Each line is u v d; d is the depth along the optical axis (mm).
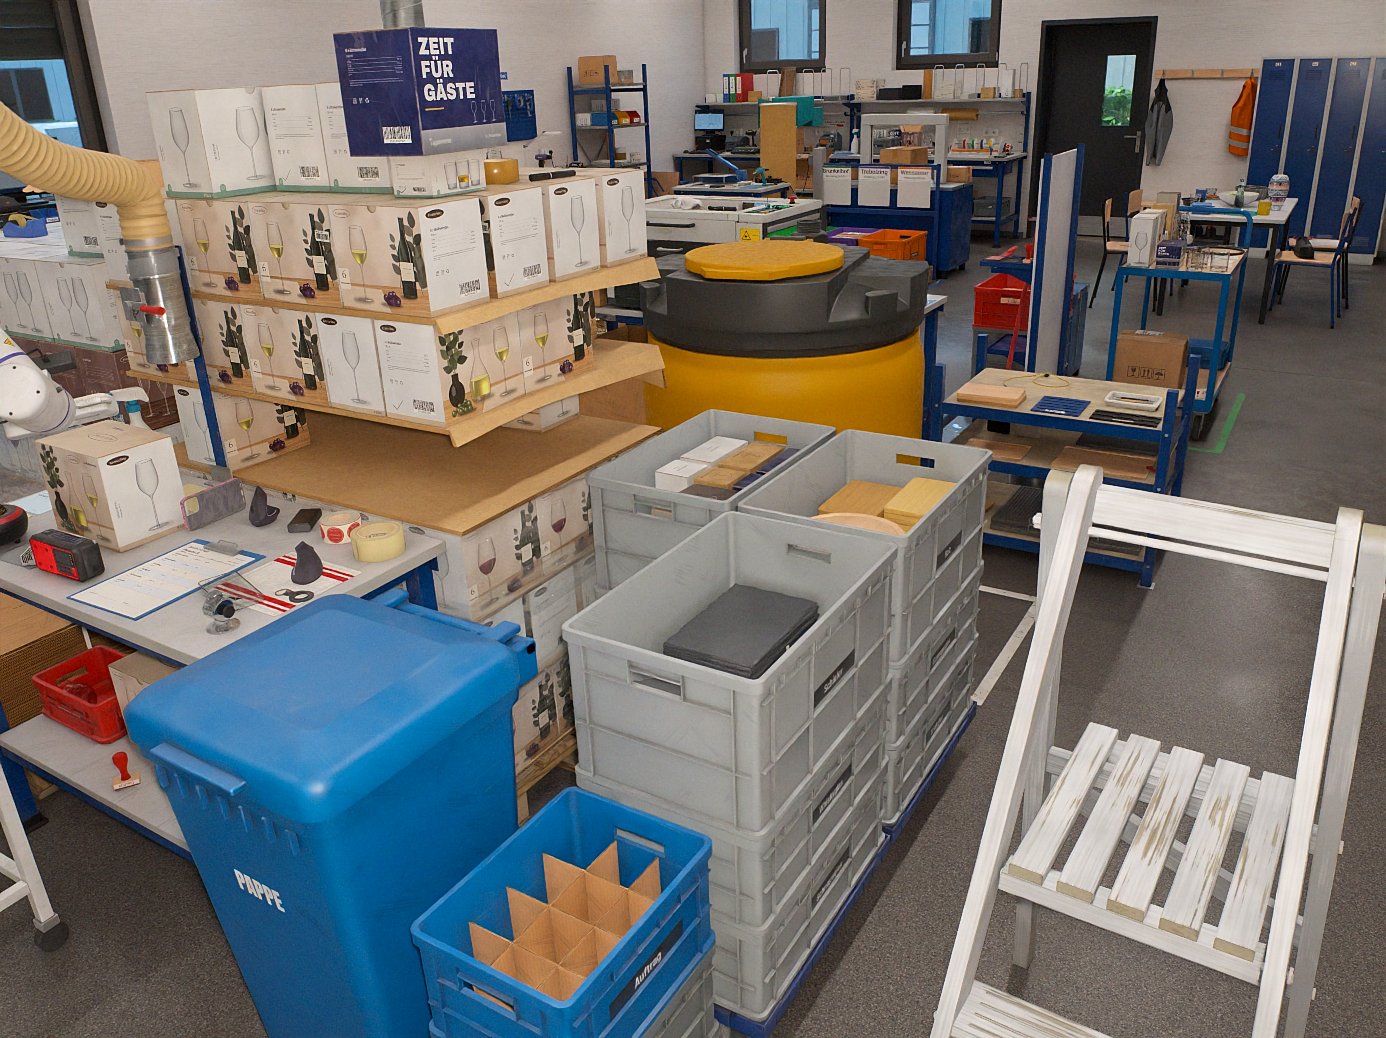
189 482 2753
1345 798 1495
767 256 3257
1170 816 1603
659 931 1618
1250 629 3542
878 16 11566
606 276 2623
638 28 11592
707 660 2063
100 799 2425
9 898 2260
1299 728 3009
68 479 2356
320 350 2397
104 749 2595
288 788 1468
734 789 1765
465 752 1732
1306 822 1289
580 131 11059
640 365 2809
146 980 2291
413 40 2029
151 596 2127
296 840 1530
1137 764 1726
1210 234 10314
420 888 1707
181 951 2368
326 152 2400
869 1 11560
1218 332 5020
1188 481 4797
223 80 7546
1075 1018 2122
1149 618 3639
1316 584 3823
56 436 2410
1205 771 1733
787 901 1931
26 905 2514
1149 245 5070
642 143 12027
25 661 2812
